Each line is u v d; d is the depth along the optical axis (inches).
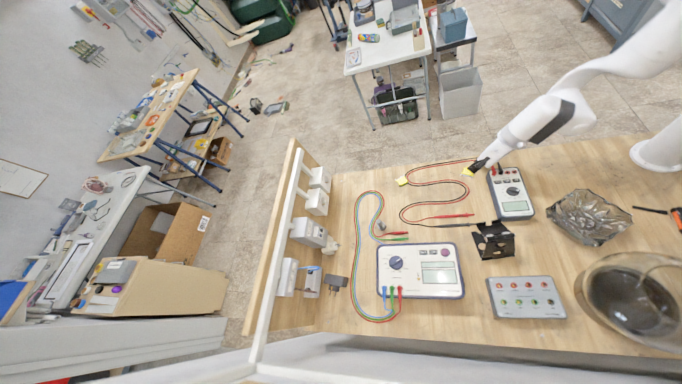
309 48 140.96
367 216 34.47
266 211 85.92
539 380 19.07
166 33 109.23
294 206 28.23
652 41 15.09
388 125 88.68
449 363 23.63
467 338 23.93
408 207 33.18
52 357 37.79
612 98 66.81
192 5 124.49
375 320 27.33
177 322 56.03
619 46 70.93
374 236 32.47
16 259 62.70
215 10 139.15
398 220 32.66
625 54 16.47
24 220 64.71
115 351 44.66
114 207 65.69
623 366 25.00
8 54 65.61
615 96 66.83
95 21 84.86
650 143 25.70
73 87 77.26
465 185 32.21
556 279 24.10
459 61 91.68
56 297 53.11
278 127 110.03
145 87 97.88
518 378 19.41
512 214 26.90
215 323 65.23
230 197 95.84
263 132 111.76
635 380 20.02
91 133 80.08
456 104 75.24
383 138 86.16
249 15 148.80
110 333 44.64
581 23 84.48
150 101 90.90
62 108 74.28
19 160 65.16
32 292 57.78
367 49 67.73
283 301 24.10
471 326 24.32
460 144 74.72
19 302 37.83
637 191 25.75
